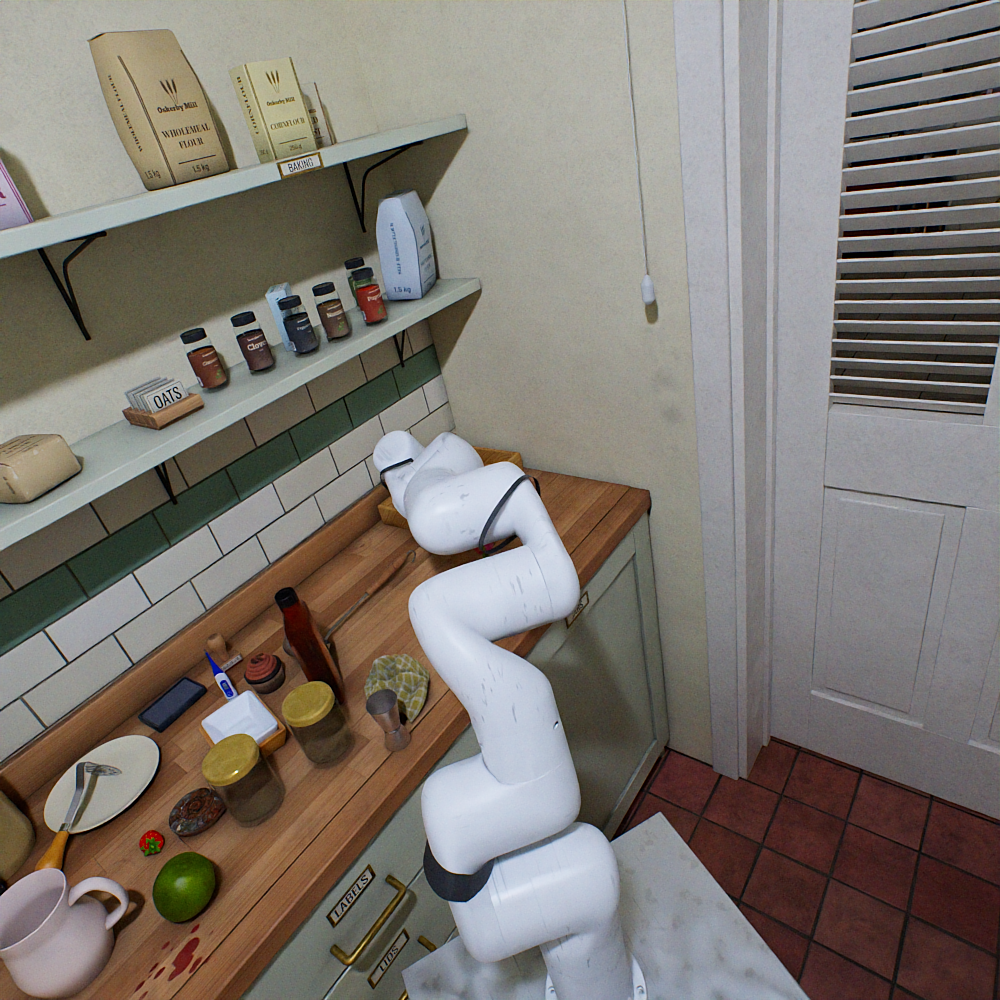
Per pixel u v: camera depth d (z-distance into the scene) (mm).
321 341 1223
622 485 1469
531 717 616
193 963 776
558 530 1374
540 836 636
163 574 1171
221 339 1187
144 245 1057
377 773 953
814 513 1431
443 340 1590
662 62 1002
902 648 1486
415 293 1333
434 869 630
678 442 1351
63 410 1007
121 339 1054
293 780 971
